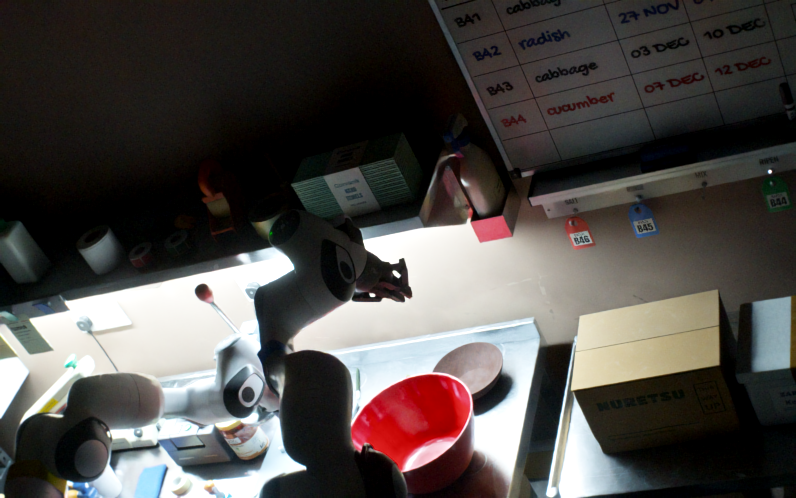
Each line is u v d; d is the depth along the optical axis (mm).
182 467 2855
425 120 2404
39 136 2682
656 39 2140
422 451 2534
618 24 2138
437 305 2741
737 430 2232
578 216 2474
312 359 1716
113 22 2420
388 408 2534
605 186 2286
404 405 2541
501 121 2341
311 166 2349
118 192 2741
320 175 2301
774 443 2179
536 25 2181
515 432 2467
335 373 1705
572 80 2241
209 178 2506
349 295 1900
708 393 2181
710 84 2174
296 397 1666
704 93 2190
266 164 2579
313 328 2890
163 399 2158
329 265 1880
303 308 1893
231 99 2483
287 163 2564
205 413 2321
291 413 1653
